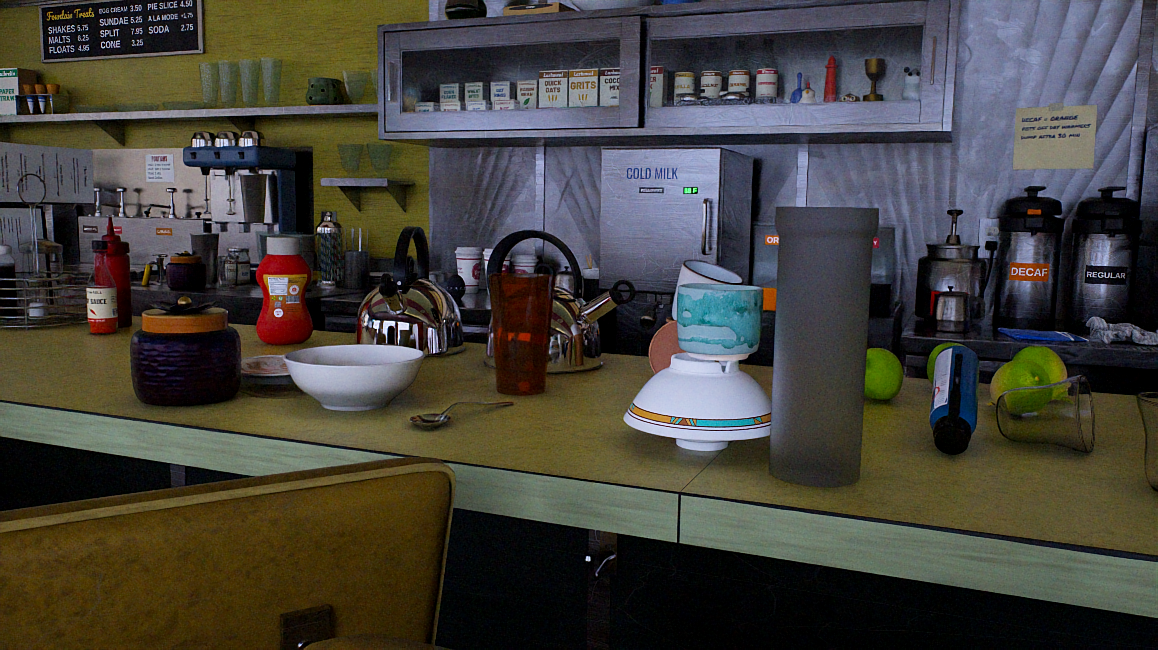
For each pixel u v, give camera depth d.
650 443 0.928
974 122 2.596
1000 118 2.570
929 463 0.872
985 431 1.008
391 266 3.367
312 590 0.623
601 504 0.795
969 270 2.364
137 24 3.698
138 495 0.577
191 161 3.353
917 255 2.690
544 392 1.180
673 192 2.468
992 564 0.680
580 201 3.072
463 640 1.153
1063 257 2.547
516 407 1.086
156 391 1.043
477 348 1.546
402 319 1.429
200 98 3.635
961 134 2.612
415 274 1.497
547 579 1.099
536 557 1.101
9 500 1.450
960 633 0.926
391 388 1.043
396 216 3.350
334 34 3.368
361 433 0.947
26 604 0.528
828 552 0.725
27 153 1.720
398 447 0.894
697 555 1.023
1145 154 2.381
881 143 2.695
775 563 0.991
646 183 2.494
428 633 0.685
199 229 3.591
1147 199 2.317
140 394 1.056
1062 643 0.891
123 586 0.555
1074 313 2.306
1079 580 0.659
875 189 2.715
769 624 1.000
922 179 2.663
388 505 0.641
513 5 3.089
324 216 3.465
